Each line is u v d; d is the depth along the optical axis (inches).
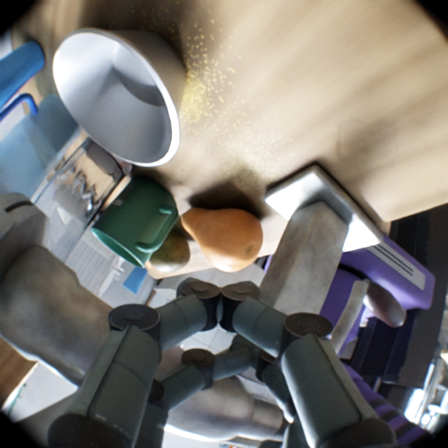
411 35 3.27
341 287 15.94
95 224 12.55
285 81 5.98
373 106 5.28
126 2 5.25
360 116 5.72
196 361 4.47
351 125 6.08
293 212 9.49
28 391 41.75
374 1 3.11
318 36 4.52
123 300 61.06
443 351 25.63
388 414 8.23
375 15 3.38
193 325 3.72
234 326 4.01
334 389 2.08
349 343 89.83
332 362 2.61
